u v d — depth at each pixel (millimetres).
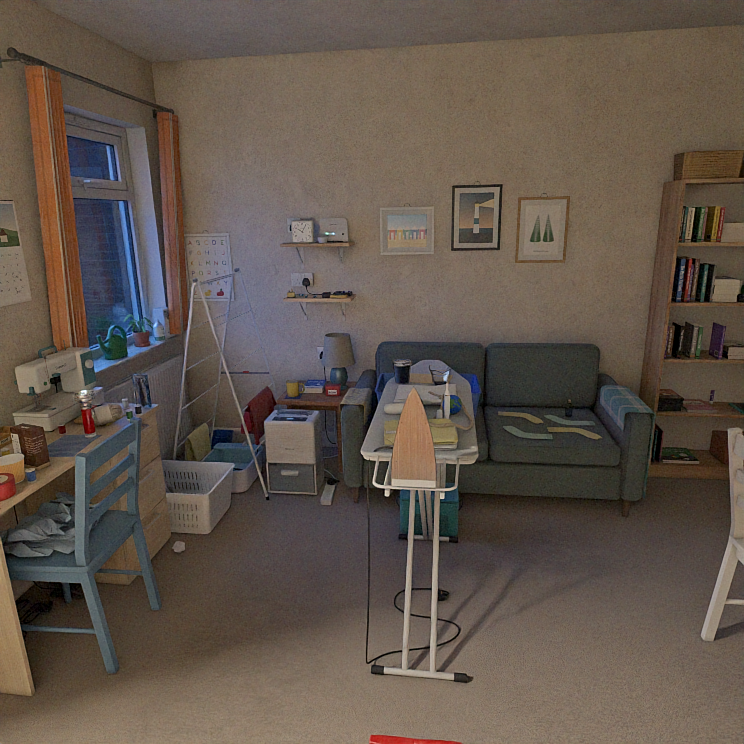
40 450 1983
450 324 3656
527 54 3178
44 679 2011
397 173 3449
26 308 2487
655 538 2801
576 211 3364
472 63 3229
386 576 2548
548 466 2954
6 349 2379
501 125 3295
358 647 2130
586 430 3051
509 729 1778
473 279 3558
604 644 2120
